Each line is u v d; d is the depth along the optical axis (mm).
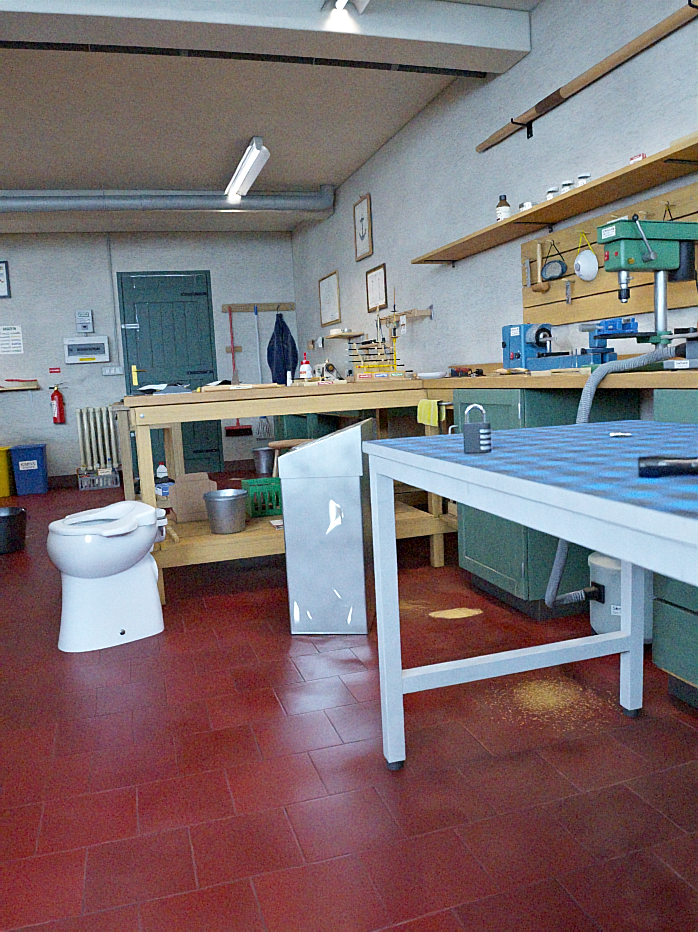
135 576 2546
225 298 7112
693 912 1113
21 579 3456
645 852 1269
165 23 2558
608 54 2508
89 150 4391
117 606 2500
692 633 1714
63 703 2040
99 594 2468
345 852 1329
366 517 2529
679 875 1201
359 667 2200
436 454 1230
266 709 1947
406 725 1814
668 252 2070
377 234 4914
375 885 1234
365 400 3086
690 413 1661
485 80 3345
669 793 1444
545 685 1995
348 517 2433
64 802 1534
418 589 2967
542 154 2968
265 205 5432
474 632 2439
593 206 2645
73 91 3489
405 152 4326
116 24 2536
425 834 1369
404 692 1591
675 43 2201
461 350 3864
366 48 2866
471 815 1421
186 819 1457
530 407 2406
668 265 2076
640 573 1734
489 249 3473
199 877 1276
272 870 1288
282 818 1447
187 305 7033
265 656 2329
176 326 7023
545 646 1713
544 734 1724
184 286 7005
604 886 1191
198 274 7018
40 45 2767
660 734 1683
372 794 1516
